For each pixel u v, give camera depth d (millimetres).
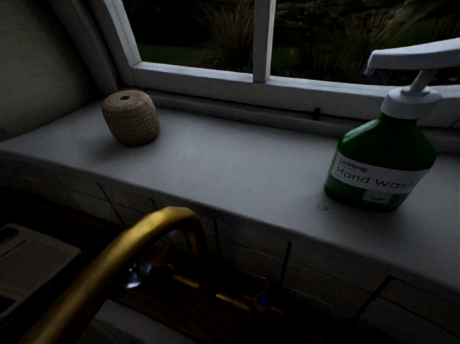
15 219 632
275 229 267
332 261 305
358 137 234
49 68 440
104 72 482
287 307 448
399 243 246
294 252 325
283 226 264
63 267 512
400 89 211
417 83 197
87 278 149
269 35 351
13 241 568
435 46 185
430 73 191
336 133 381
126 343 542
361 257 242
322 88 368
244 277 447
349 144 238
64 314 140
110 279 153
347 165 246
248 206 286
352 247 243
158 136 407
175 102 464
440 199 287
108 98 363
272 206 285
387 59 189
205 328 430
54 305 145
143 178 330
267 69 386
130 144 380
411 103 196
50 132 427
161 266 402
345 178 257
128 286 484
